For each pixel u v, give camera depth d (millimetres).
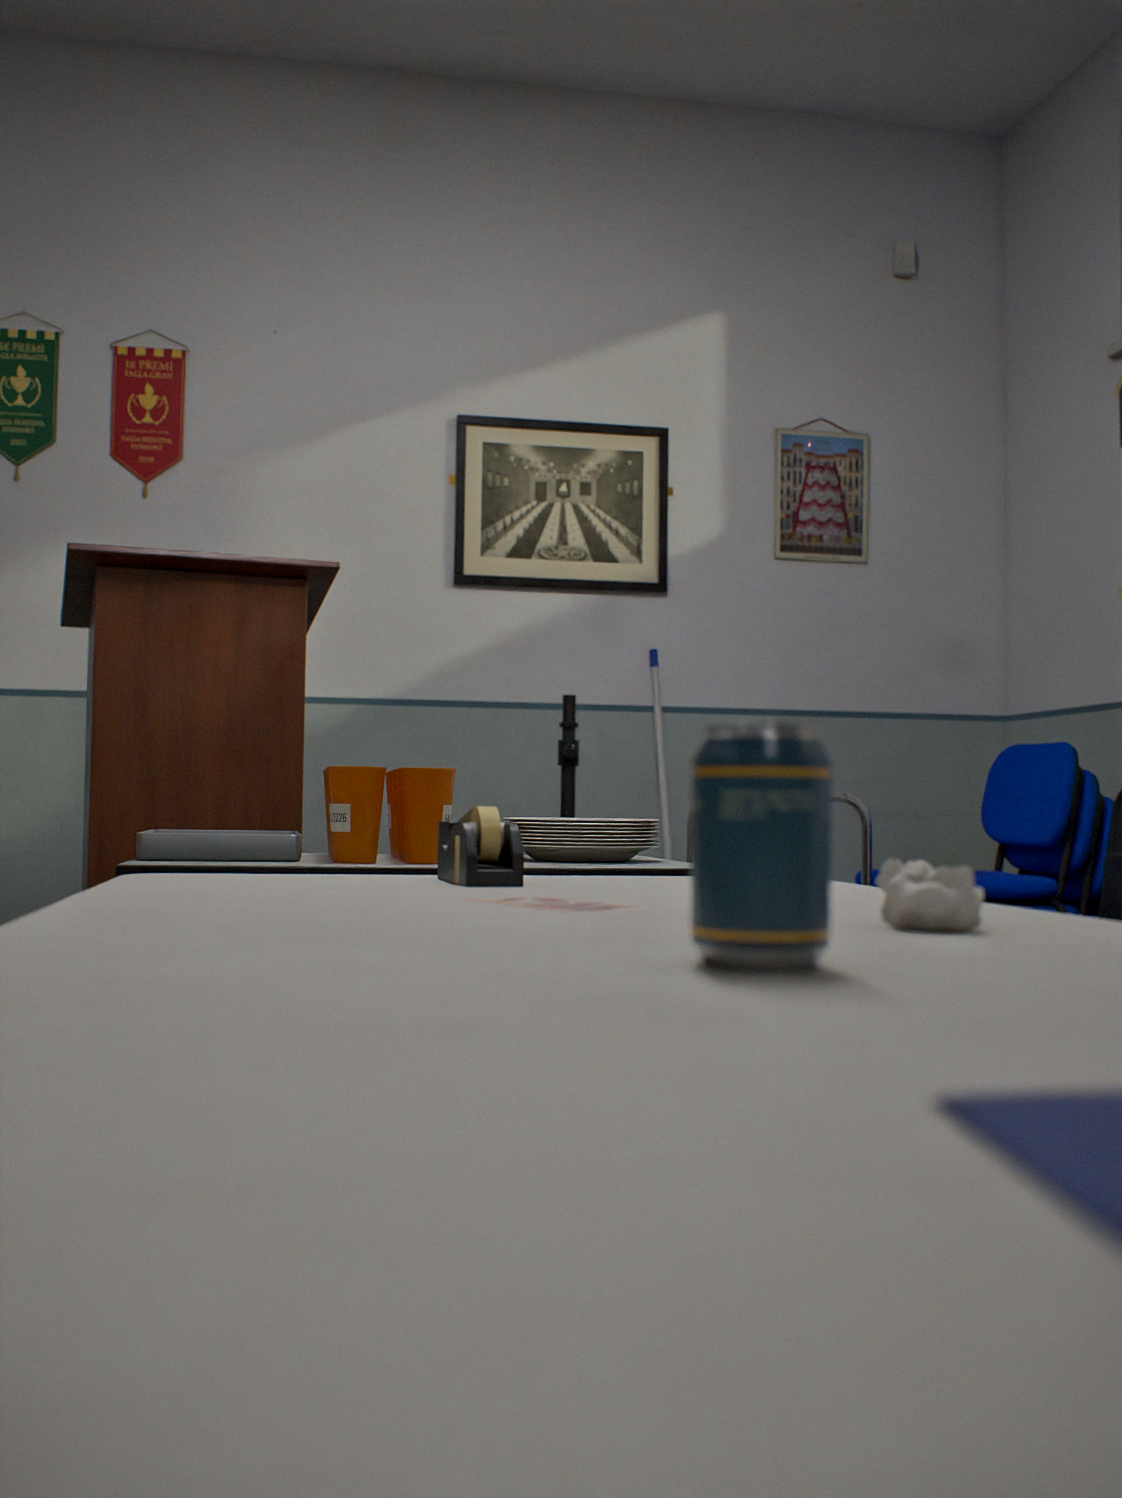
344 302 4189
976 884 3499
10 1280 222
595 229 4340
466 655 4215
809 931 661
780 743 663
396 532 4191
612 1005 548
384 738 4160
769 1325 209
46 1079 384
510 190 4295
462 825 1355
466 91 4282
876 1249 246
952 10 3873
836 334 4473
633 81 4302
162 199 4102
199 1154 306
